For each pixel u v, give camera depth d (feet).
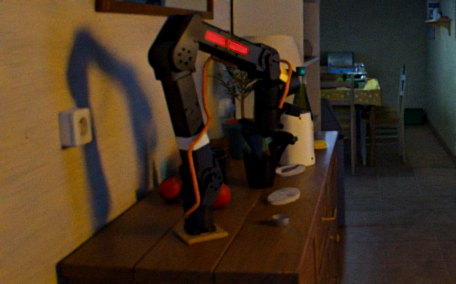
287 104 4.426
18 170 2.756
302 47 8.053
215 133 7.157
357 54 26.893
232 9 8.076
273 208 4.374
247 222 4.024
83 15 3.554
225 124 6.000
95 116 3.769
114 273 3.115
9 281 2.577
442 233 11.975
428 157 19.487
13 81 2.719
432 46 24.639
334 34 26.706
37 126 2.976
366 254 10.806
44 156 3.049
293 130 5.734
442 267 10.166
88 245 3.405
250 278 3.163
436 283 9.481
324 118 12.019
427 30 26.601
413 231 12.115
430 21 20.229
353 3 26.561
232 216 4.151
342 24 26.664
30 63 2.895
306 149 5.811
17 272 2.666
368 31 26.778
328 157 6.240
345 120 18.002
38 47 2.980
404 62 27.069
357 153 20.154
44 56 3.053
